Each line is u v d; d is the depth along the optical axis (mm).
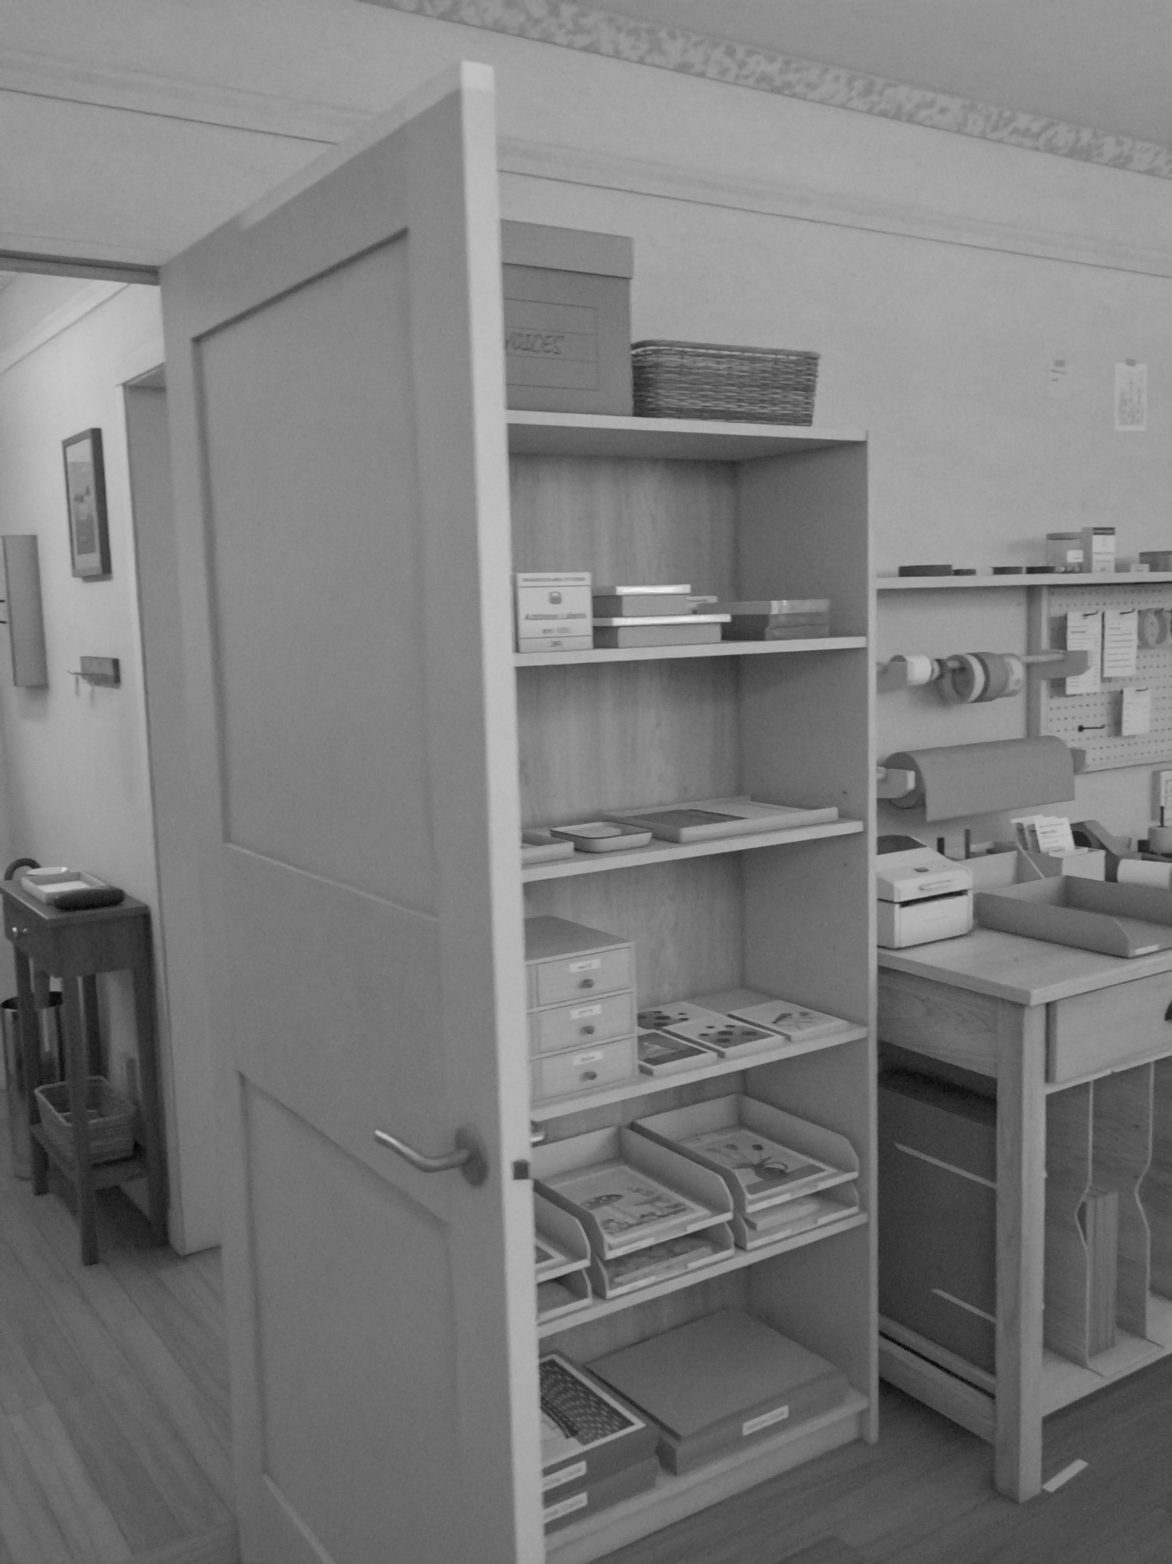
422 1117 1596
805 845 2601
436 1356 1648
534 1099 2157
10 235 1962
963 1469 2529
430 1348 1660
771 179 2667
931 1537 2350
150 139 2051
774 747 2647
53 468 3783
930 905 2585
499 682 1395
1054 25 2504
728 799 2617
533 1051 2152
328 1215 1890
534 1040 2147
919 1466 2540
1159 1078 2777
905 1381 2647
